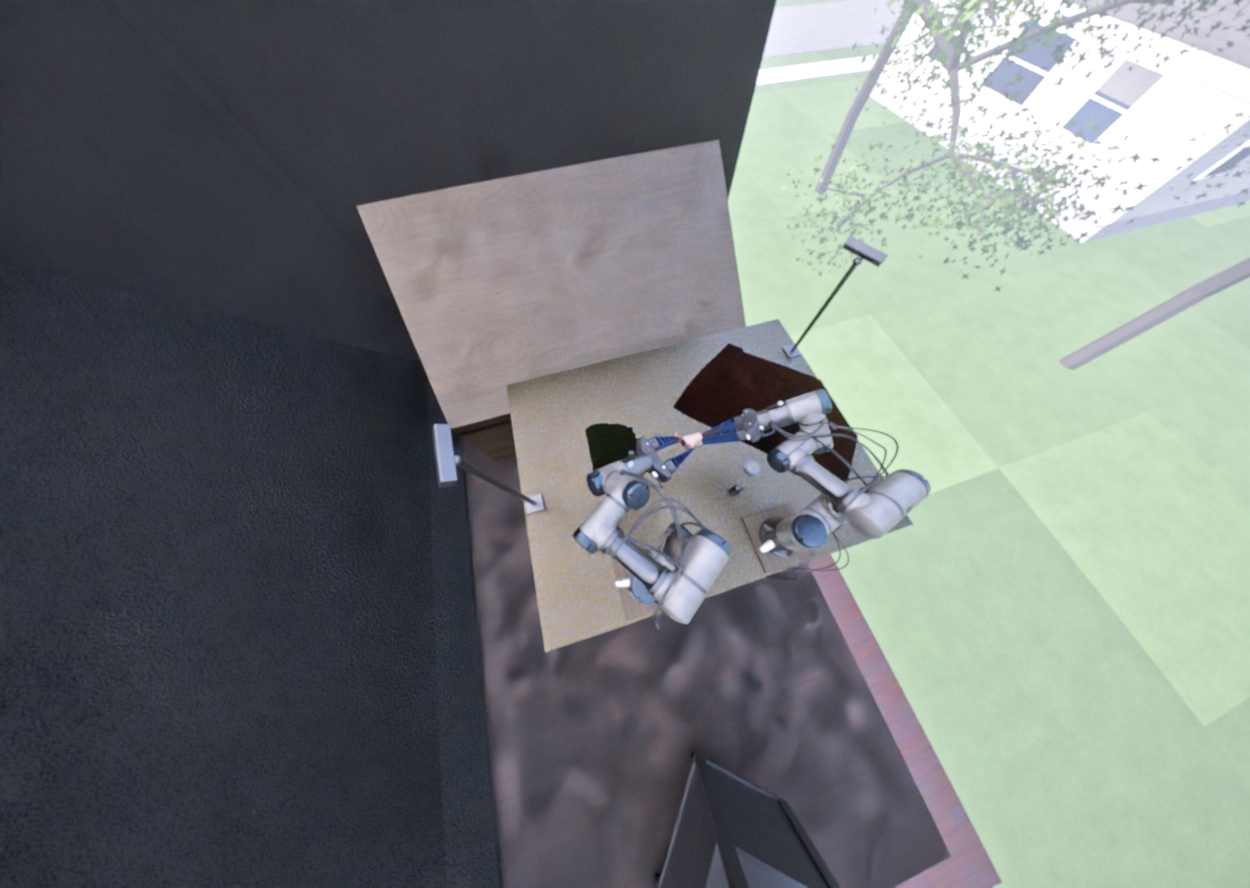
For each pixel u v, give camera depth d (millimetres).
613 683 1482
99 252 1125
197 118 933
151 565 997
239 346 1445
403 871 1042
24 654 784
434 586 1528
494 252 1379
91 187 981
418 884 1049
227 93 911
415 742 1221
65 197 980
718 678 1483
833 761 1343
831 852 1221
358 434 1621
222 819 867
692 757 1324
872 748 1358
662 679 1485
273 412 1418
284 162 1080
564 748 1381
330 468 1468
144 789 810
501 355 1483
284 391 1485
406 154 1162
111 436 1062
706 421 1159
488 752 1369
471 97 1081
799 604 1611
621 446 1069
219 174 1054
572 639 874
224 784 898
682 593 533
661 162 1413
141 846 769
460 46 973
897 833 1239
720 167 1461
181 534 1071
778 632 1559
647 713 1430
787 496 1038
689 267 1542
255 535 1196
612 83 1157
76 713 796
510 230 1371
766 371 1251
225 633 1036
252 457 1297
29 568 846
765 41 1172
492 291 1414
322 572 1278
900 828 1245
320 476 1427
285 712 1042
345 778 1059
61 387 1033
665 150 1404
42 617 826
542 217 1381
